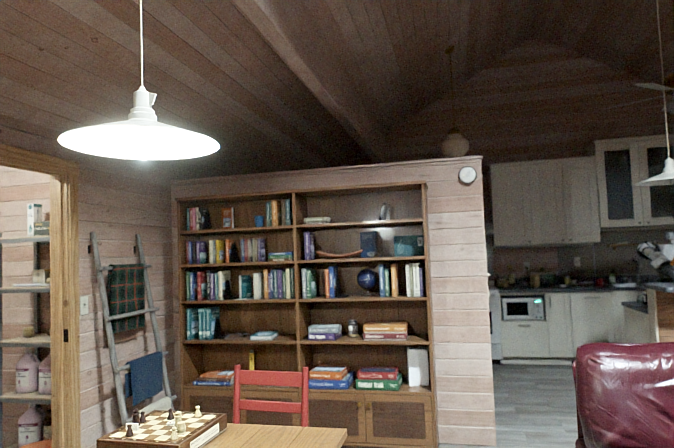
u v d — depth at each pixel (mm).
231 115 4014
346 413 3429
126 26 2558
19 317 3818
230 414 3630
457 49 5508
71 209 3058
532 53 6572
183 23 2767
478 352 3557
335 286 3590
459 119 6758
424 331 3639
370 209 3773
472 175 3582
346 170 3845
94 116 3067
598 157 5980
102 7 2370
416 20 4317
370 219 3770
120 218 3534
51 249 3067
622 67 6234
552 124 6476
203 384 3714
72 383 2996
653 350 2207
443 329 3622
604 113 6334
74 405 3003
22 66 2420
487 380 3535
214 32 2981
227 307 4014
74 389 3009
